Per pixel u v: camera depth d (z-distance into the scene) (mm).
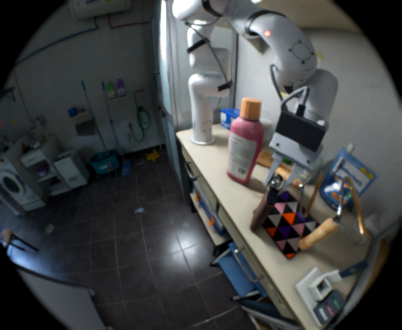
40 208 1076
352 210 283
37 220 921
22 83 567
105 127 1566
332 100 155
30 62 506
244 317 511
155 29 606
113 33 902
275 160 249
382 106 133
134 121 1716
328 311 85
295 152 210
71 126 1300
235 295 655
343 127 285
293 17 199
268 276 211
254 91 640
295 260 219
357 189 228
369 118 186
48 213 1051
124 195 1406
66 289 350
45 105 938
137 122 1703
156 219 1187
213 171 479
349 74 196
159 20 490
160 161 1901
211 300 639
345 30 121
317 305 109
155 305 593
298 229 278
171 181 1587
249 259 311
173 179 1613
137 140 1904
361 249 167
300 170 211
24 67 479
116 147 1810
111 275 721
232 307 584
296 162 223
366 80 152
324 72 144
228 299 636
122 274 748
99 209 1227
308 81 175
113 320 430
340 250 197
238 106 814
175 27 432
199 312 569
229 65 388
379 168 180
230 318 519
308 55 118
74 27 608
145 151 2062
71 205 1218
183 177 1061
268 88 547
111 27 821
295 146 209
